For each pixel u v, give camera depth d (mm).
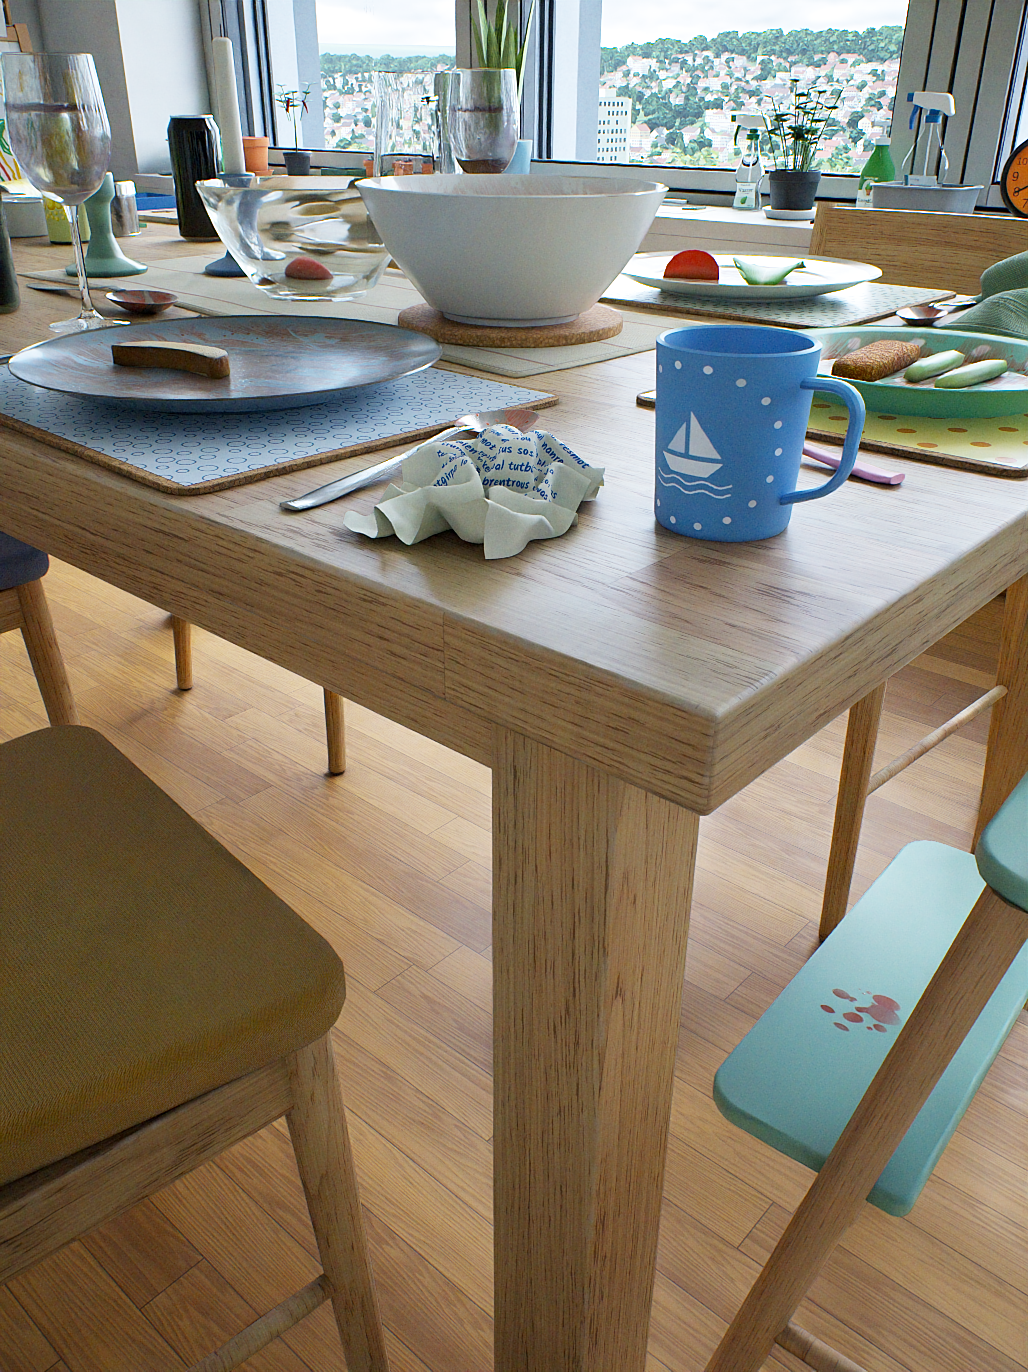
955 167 2445
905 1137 741
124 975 653
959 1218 1041
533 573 454
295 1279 982
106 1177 596
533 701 404
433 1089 1173
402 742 1808
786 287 996
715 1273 990
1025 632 1098
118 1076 588
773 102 2423
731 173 2794
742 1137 1121
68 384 676
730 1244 1015
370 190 839
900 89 2466
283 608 492
